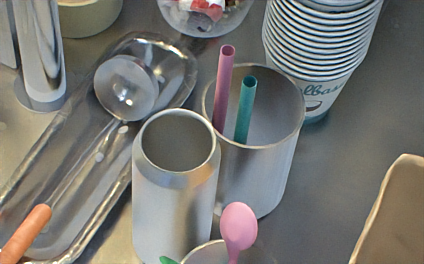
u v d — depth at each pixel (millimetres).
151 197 797
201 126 808
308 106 949
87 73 980
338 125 990
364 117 995
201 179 777
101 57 988
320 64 880
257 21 1041
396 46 1034
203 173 776
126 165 937
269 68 858
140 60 939
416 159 731
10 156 959
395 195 778
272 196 912
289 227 939
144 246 879
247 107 791
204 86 1003
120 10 1037
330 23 831
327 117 993
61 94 985
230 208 791
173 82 994
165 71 1004
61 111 959
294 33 857
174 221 821
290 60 883
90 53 1014
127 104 978
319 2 812
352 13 821
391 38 1039
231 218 792
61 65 951
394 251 842
